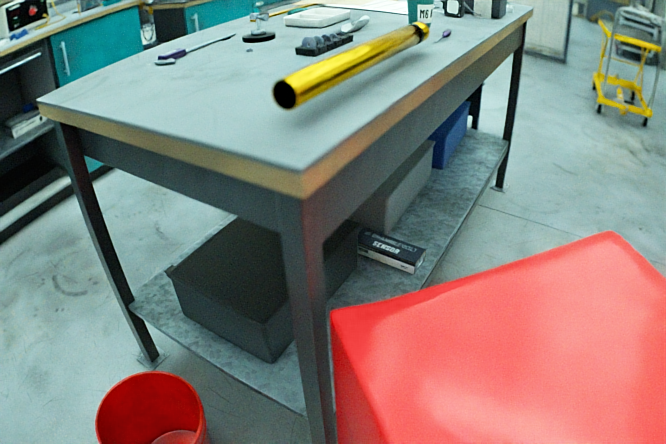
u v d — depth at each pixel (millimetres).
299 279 626
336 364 698
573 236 1772
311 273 620
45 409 1091
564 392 523
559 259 739
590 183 2126
